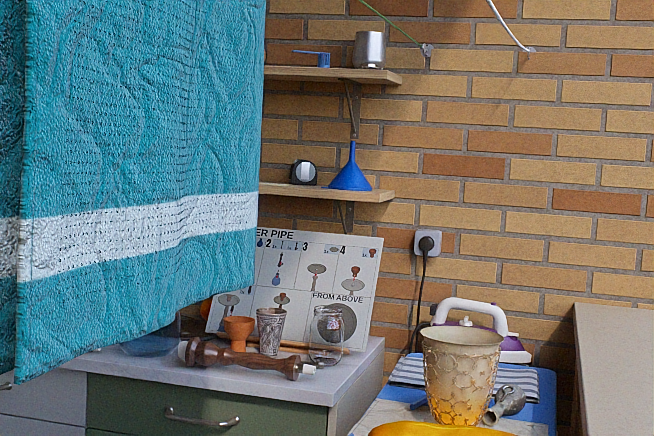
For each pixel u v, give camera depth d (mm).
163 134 725
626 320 1950
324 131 2290
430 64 2201
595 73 2096
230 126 886
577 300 2149
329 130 2286
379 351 2223
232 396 1867
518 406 1641
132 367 1882
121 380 1937
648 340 1754
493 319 2212
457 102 2192
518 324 2193
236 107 892
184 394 1897
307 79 2218
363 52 2145
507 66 2150
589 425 1189
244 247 940
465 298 2224
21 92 582
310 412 1821
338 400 1815
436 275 2240
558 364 2174
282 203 2337
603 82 2092
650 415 1251
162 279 741
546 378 1943
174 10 732
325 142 2294
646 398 1336
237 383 1817
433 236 2193
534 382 1843
